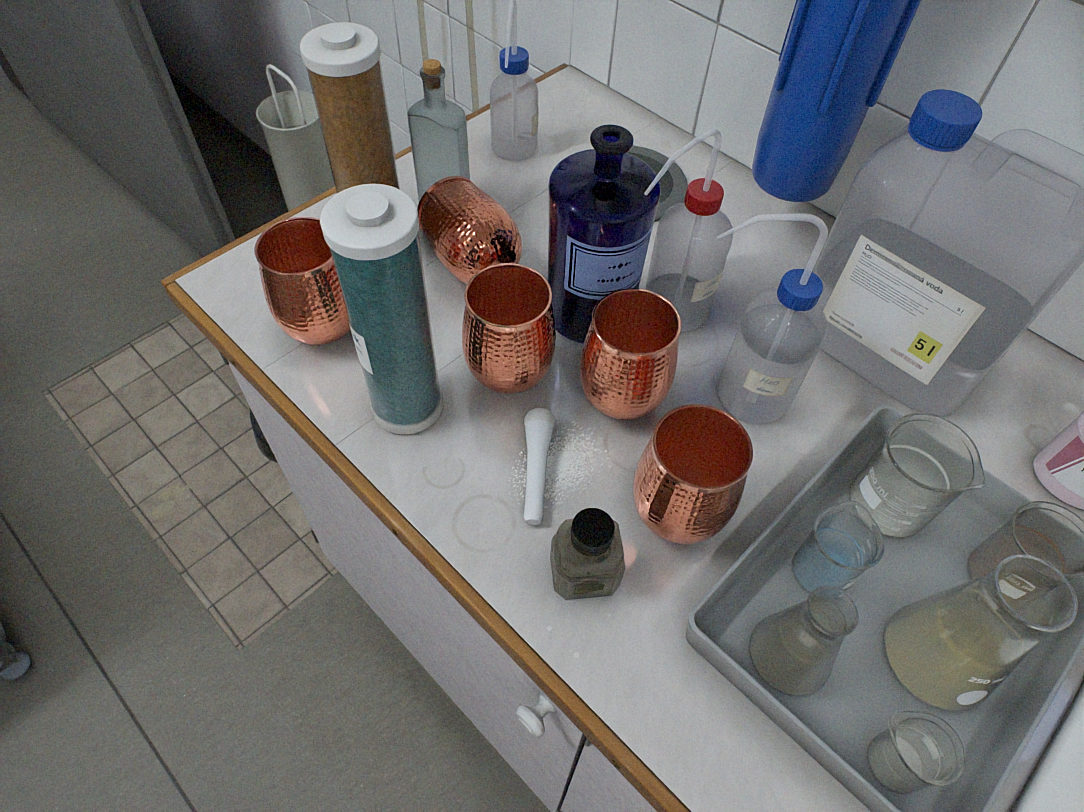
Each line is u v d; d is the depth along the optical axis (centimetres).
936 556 66.3
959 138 62.3
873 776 56.0
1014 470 72.1
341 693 140.7
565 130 101.0
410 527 67.0
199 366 183.7
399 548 84.0
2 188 218.7
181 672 142.1
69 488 163.6
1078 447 65.9
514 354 67.8
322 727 137.2
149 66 148.4
